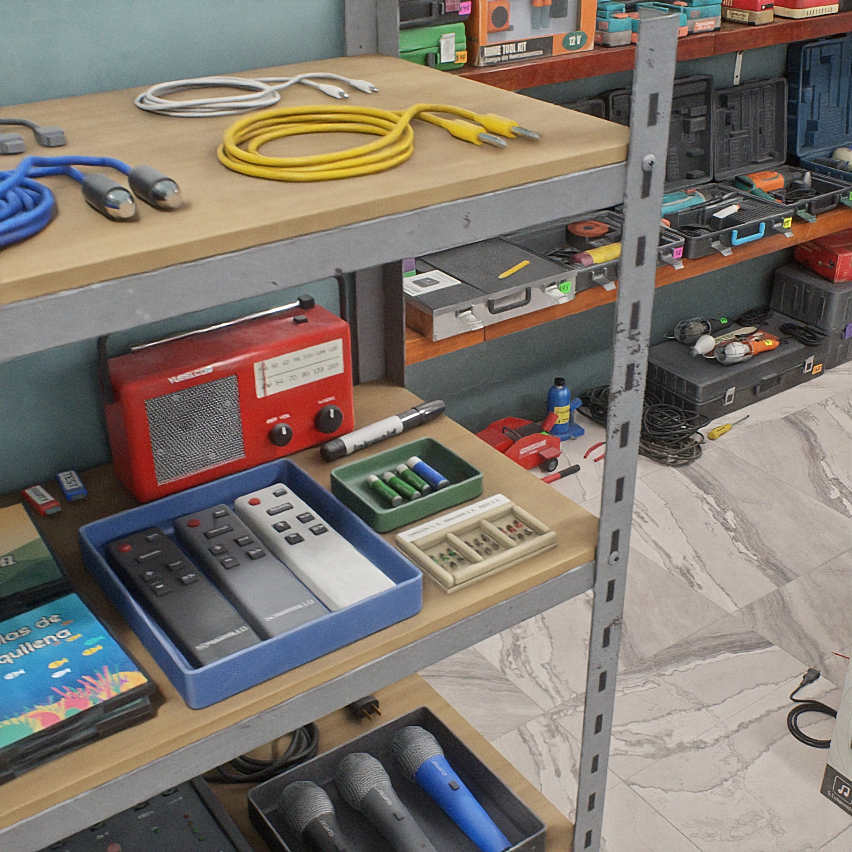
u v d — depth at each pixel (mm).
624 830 2264
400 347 1162
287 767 1199
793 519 3218
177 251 607
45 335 582
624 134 786
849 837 2243
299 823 1101
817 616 2842
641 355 857
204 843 1063
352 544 922
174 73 951
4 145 753
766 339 3892
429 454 1048
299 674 797
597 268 2987
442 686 2633
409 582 832
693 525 3196
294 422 1041
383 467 1025
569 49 2706
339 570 864
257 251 634
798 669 2672
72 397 1017
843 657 2707
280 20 988
